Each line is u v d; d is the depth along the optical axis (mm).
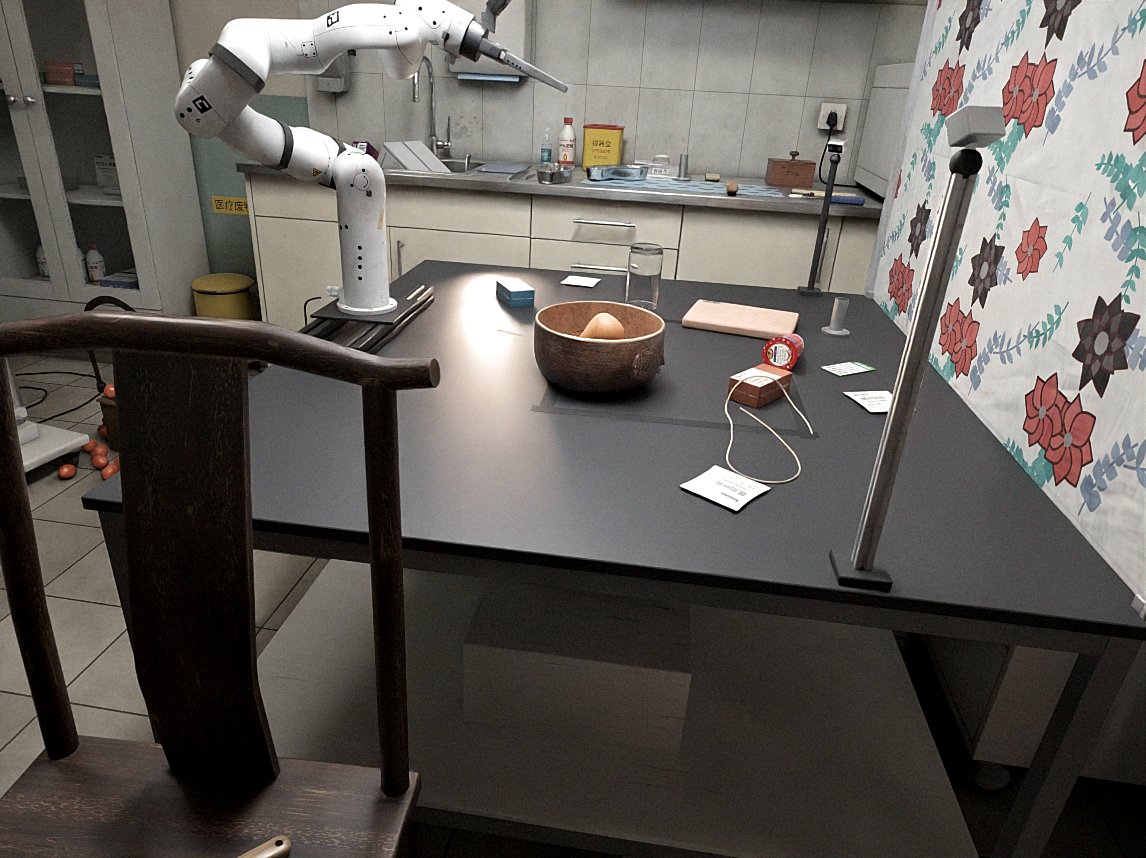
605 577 922
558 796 1160
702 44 2728
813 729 1305
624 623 1275
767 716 1327
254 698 819
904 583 889
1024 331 1226
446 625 1505
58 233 3032
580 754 1234
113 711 1562
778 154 2839
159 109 2973
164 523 773
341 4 2862
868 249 2380
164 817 843
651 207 2431
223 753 877
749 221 2401
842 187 2739
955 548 963
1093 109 1091
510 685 1235
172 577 787
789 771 1223
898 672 1444
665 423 1271
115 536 1007
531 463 1118
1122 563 921
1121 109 1022
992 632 877
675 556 917
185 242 3220
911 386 795
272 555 2081
